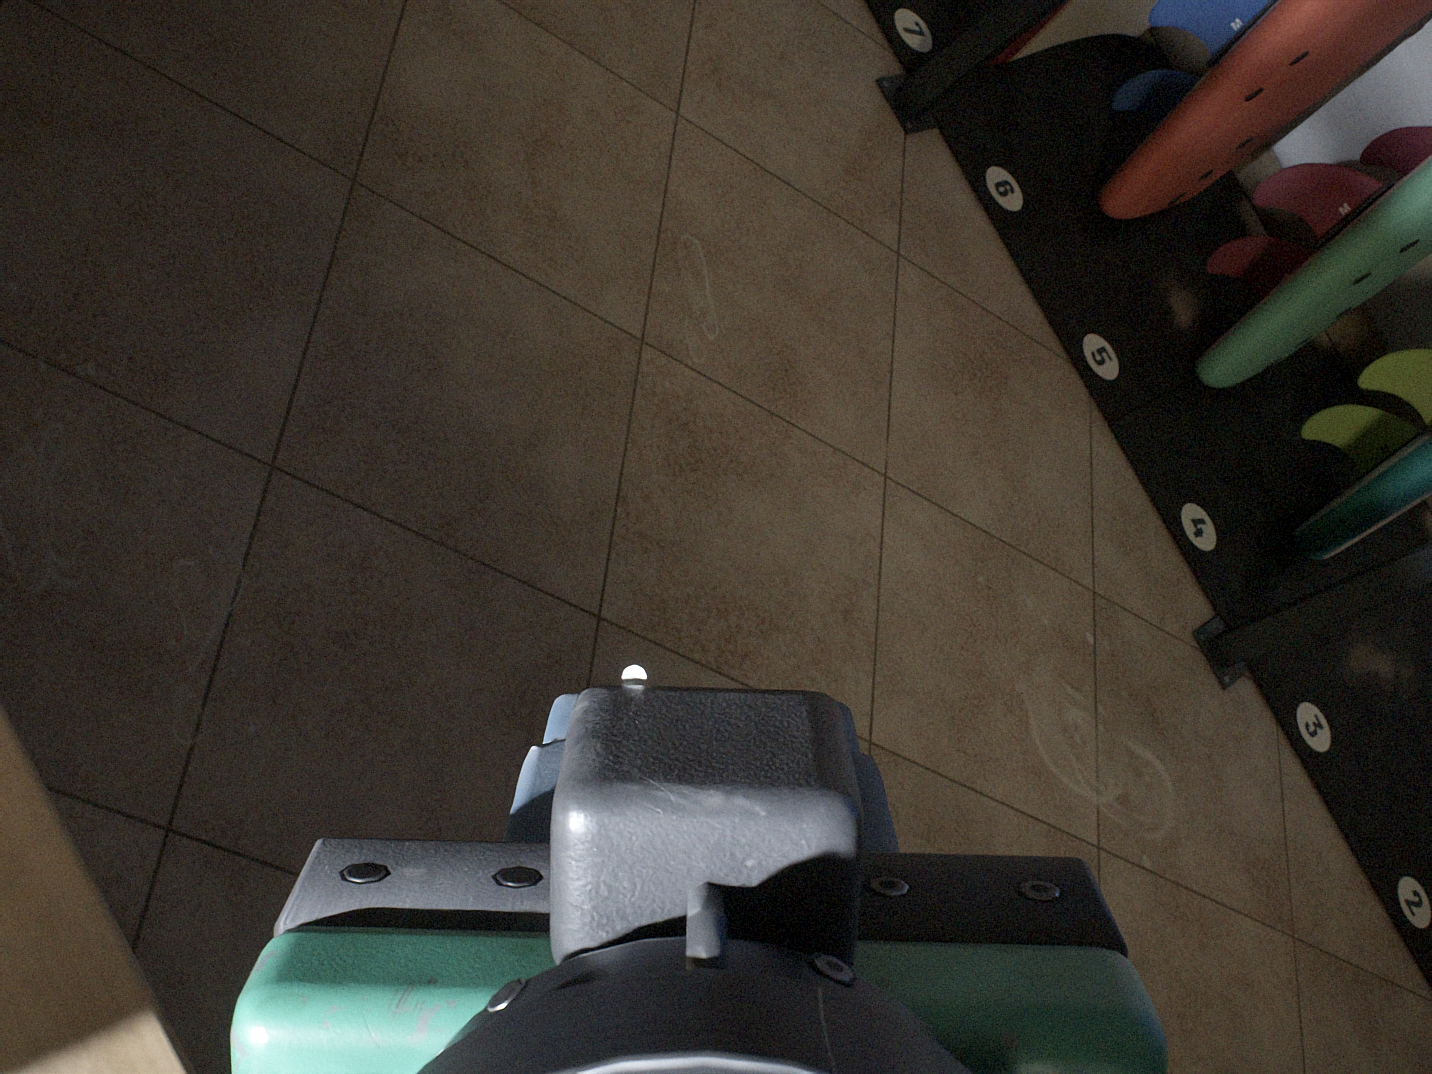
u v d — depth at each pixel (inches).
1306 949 83.74
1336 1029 82.75
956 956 6.21
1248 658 87.39
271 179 63.84
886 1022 5.18
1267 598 92.98
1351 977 85.06
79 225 58.22
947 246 88.21
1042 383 88.62
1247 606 91.51
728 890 5.86
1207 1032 77.05
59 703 51.57
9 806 12.85
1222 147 93.15
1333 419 96.79
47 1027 12.42
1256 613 91.77
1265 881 83.85
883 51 91.52
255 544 57.60
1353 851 89.15
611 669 64.63
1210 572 90.63
